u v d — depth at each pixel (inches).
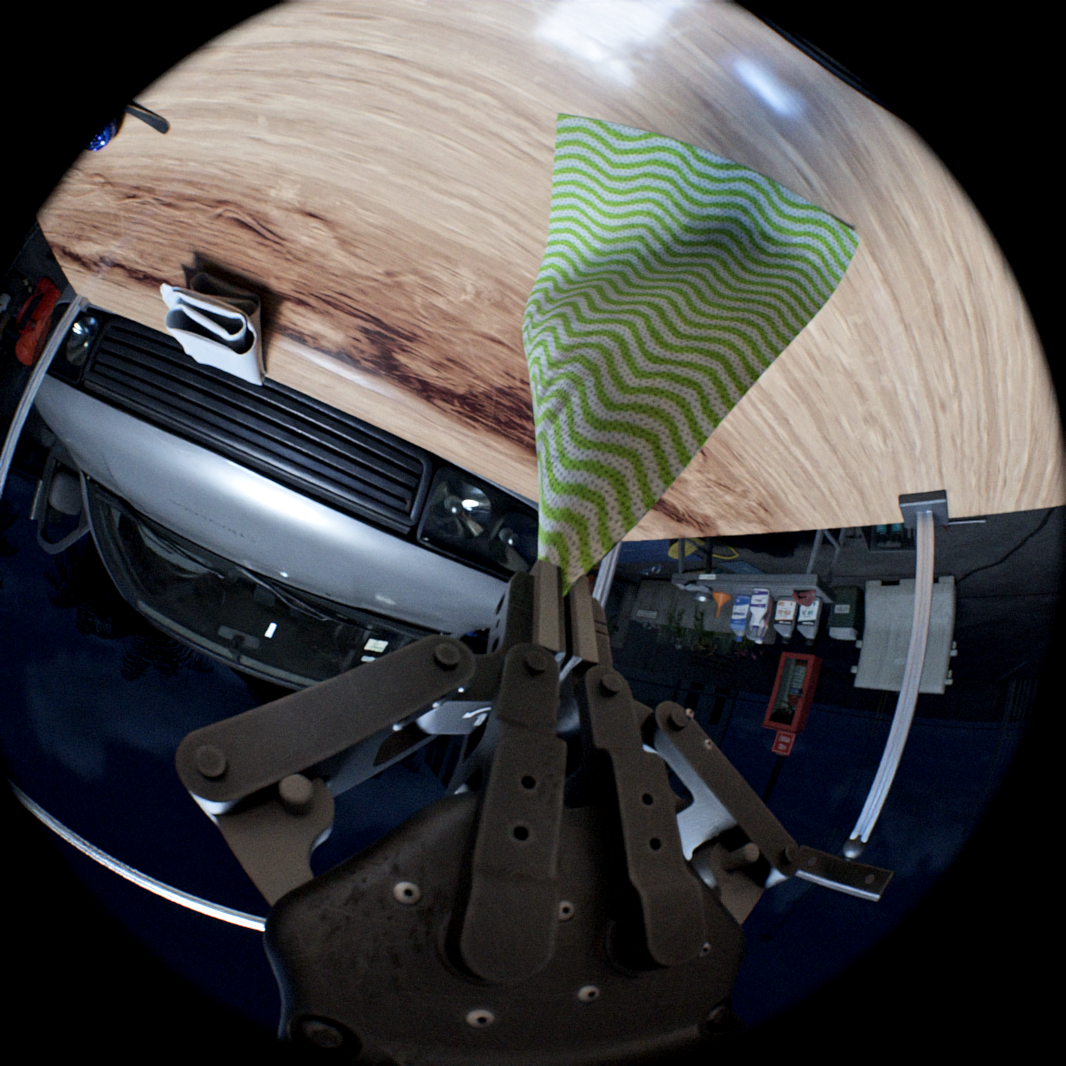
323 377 18.00
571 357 6.12
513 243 8.14
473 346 12.79
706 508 18.81
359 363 15.85
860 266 4.64
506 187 6.56
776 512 16.24
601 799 2.37
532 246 8.08
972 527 42.39
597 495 4.96
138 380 19.23
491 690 3.13
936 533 52.53
